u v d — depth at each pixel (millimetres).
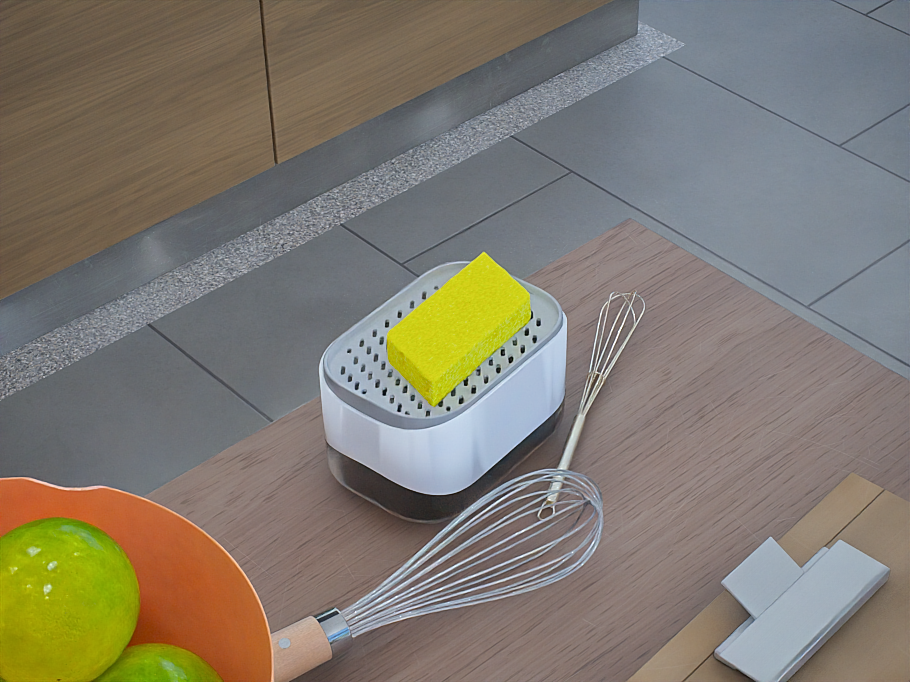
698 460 1121
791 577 1026
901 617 1019
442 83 2601
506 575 1053
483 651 1011
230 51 2317
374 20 2458
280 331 2376
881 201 2559
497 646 1014
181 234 2460
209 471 1123
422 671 1002
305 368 2320
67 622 786
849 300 2398
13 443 2228
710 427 1142
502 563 1005
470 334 1061
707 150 2663
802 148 2661
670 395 1166
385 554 1068
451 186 2610
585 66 2841
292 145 2462
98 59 2189
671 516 1086
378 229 2537
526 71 2772
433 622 1028
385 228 2539
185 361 2336
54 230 2262
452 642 1017
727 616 1022
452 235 2523
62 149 2214
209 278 2463
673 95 2774
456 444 1043
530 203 2575
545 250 2493
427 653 1011
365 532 1081
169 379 2310
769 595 1016
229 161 2401
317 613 993
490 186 2608
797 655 988
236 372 2318
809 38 2887
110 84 2217
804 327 1213
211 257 2498
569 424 1147
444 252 2495
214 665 887
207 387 2297
